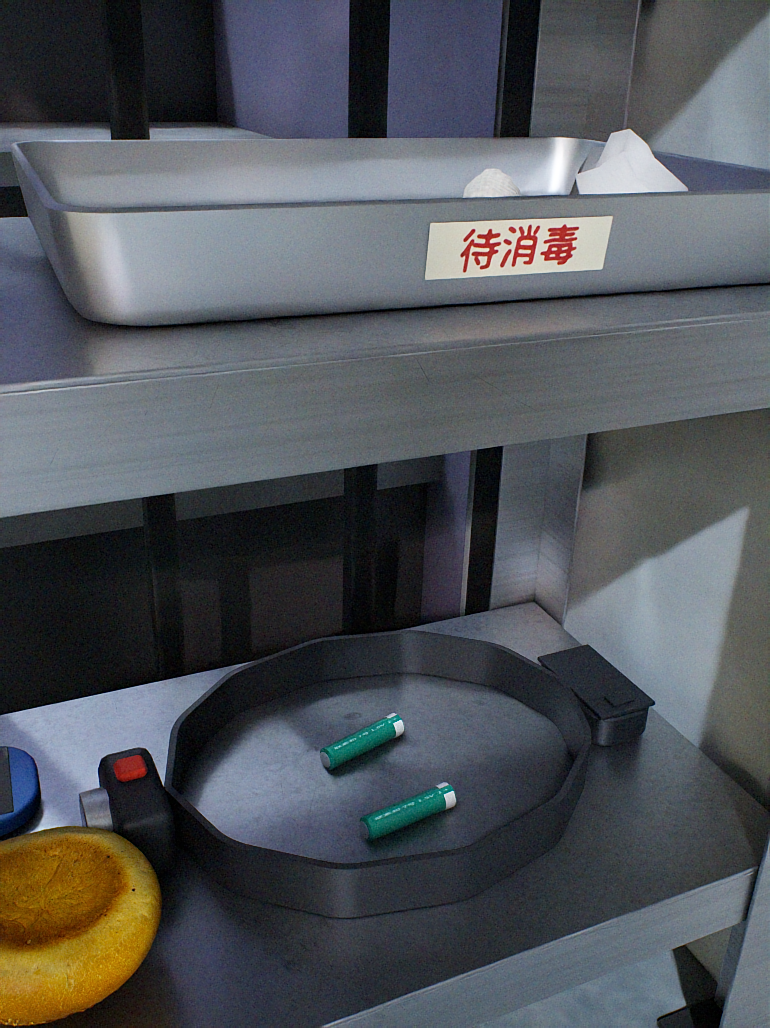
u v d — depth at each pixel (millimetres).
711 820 422
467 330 252
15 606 633
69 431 213
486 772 447
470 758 455
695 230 285
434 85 625
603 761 456
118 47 405
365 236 249
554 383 260
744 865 399
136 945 323
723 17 402
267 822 414
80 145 367
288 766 447
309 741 463
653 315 272
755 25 387
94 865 345
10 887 334
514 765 451
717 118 413
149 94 1040
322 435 239
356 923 368
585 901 380
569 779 407
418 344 240
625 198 271
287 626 725
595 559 544
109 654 674
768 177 336
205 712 452
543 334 253
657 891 386
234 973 347
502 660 496
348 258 250
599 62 459
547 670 478
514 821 384
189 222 231
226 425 227
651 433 484
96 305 237
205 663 709
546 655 496
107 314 238
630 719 458
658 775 448
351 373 235
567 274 277
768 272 304
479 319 262
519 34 483
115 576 653
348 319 259
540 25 446
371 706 489
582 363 261
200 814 383
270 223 238
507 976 359
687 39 422
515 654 490
